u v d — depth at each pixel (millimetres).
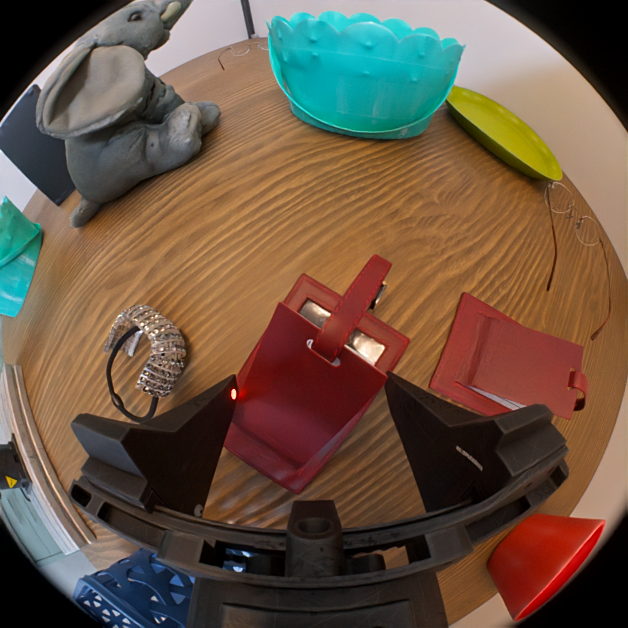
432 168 176
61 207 212
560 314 137
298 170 178
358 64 105
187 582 51
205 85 257
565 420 112
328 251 158
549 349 95
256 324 148
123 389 141
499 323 125
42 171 135
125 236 174
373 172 174
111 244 174
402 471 121
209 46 349
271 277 155
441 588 80
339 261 155
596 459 84
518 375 103
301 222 164
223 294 154
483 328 131
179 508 57
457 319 139
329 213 165
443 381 129
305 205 168
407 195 167
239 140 195
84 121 71
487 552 87
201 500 72
